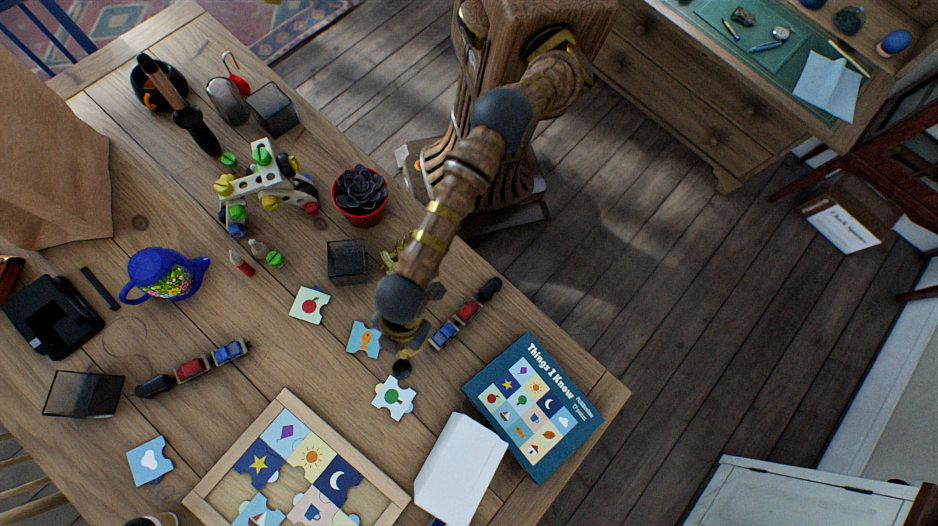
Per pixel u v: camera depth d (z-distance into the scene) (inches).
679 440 66.46
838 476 48.42
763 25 51.51
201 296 36.77
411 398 35.86
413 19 84.20
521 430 34.64
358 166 36.78
